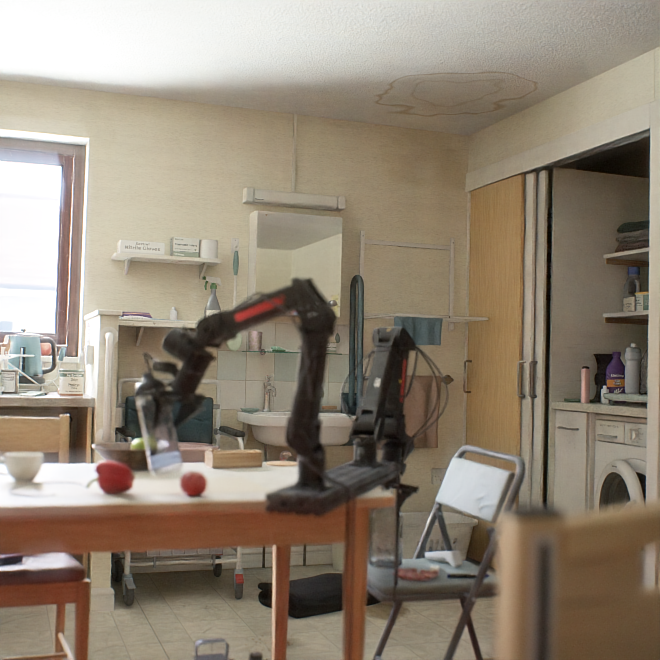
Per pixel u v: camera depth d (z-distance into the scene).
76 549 1.958
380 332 2.550
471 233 5.072
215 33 3.626
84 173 4.568
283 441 4.291
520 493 4.548
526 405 4.529
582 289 4.555
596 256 4.589
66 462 2.869
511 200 4.680
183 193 4.573
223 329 2.012
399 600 2.377
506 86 4.210
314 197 4.728
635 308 4.491
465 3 3.256
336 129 4.860
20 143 4.467
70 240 4.574
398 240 4.965
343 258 4.854
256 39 3.684
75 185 4.551
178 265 4.555
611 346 4.605
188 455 4.026
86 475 2.376
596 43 3.613
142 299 4.491
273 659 2.736
